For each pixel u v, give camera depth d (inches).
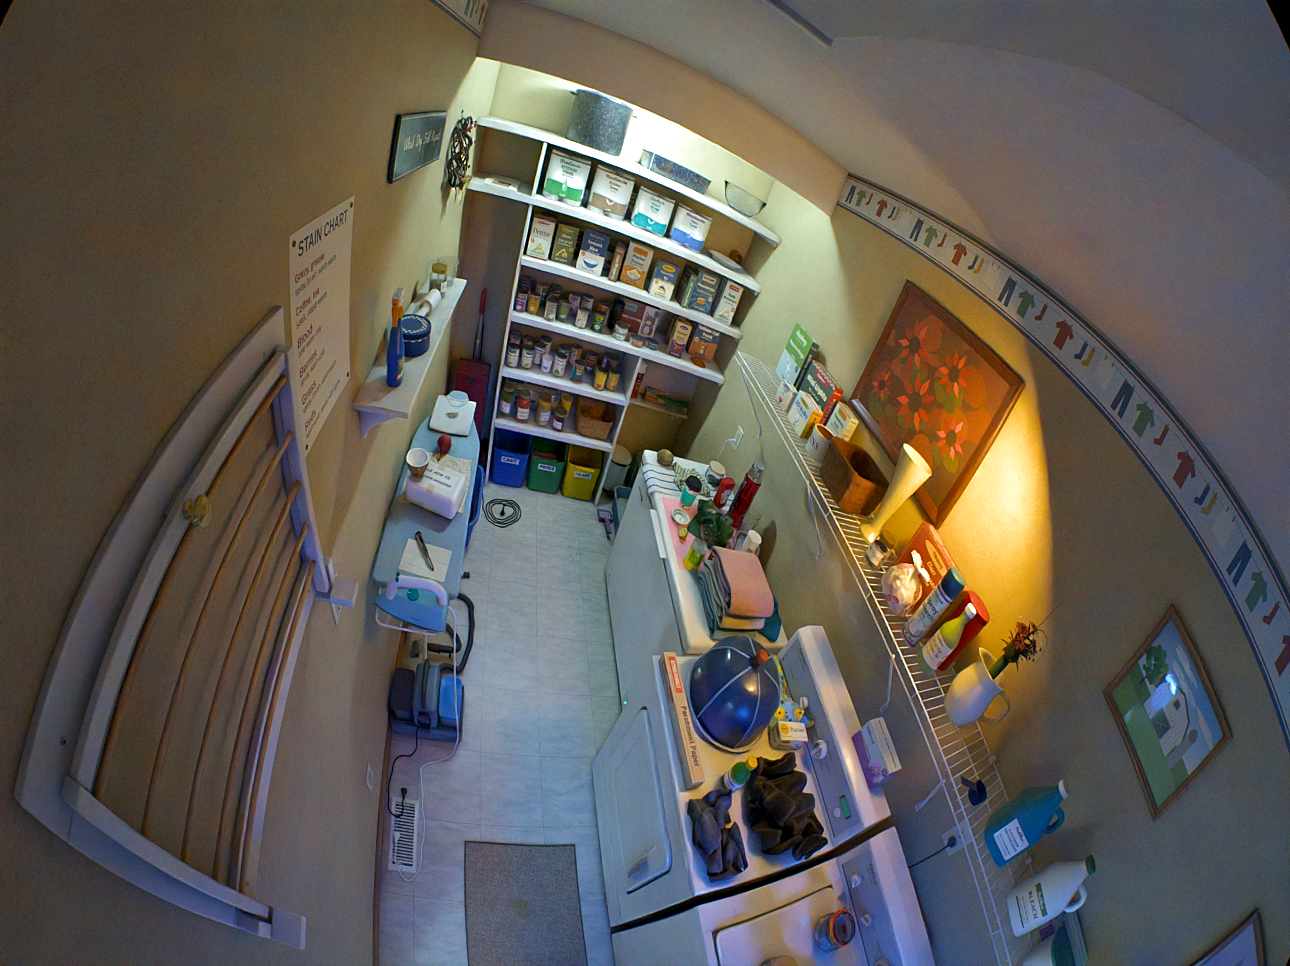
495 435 125.18
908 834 44.08
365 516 47.36
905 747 48.45
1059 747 27.49
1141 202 8.49
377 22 18.97
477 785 68.43
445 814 62.58
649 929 46.33
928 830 41.32
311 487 29.52
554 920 57.50
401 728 66.11
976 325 44.31
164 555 9.74
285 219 17.52
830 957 35.28
